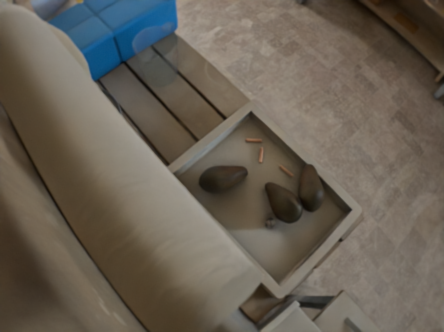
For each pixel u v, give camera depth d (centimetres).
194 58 96.6
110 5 86.1
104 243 13.7
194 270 12.8
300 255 74.4
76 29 82.3
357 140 175.5
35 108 15.3
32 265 40.2
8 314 25.4
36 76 15.8
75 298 46.7
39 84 15.6
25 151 85.9
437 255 152.2
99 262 15.0
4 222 40.5
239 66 190.6
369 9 217.4
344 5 216.6
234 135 84.7
